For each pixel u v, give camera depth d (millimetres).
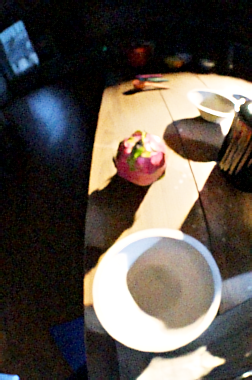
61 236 1080
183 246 152
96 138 326
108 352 130
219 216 201
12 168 1619
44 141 1744
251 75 483
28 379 425
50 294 864
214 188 224
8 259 1031
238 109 153
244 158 162
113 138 316
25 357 565
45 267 971
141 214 224
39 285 902
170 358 114
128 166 175
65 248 1029
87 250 209
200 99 305
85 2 1682
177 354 116
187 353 114
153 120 329
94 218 232
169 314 136
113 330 112
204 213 209
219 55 694
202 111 274
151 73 501
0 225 1221
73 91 2475
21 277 942
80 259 976
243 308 127
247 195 207
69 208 1191
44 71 2844
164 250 162
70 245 1036
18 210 1272
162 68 527
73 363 568
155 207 226
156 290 167
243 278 150
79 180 1315
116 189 252
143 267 176
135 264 167
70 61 2757
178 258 157
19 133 2064
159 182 246
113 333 110
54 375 497
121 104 388
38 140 1792
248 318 117
